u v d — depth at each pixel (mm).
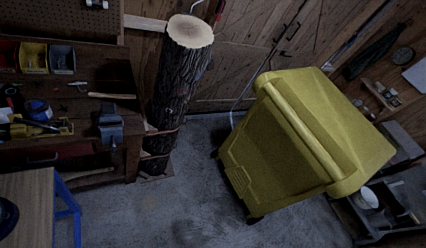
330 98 1326
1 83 980
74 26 1110
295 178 1353
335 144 1076
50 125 920
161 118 1201
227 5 1443
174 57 858
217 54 1783
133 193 1747
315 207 2413
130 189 1756
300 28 1906
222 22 1547
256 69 2200
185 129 2347
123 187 1744
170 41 822
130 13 1244
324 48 2324
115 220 1586
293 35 1873
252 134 1606
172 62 877
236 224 1933
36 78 1062
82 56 1264
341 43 2187
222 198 2031
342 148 1059
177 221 1751
